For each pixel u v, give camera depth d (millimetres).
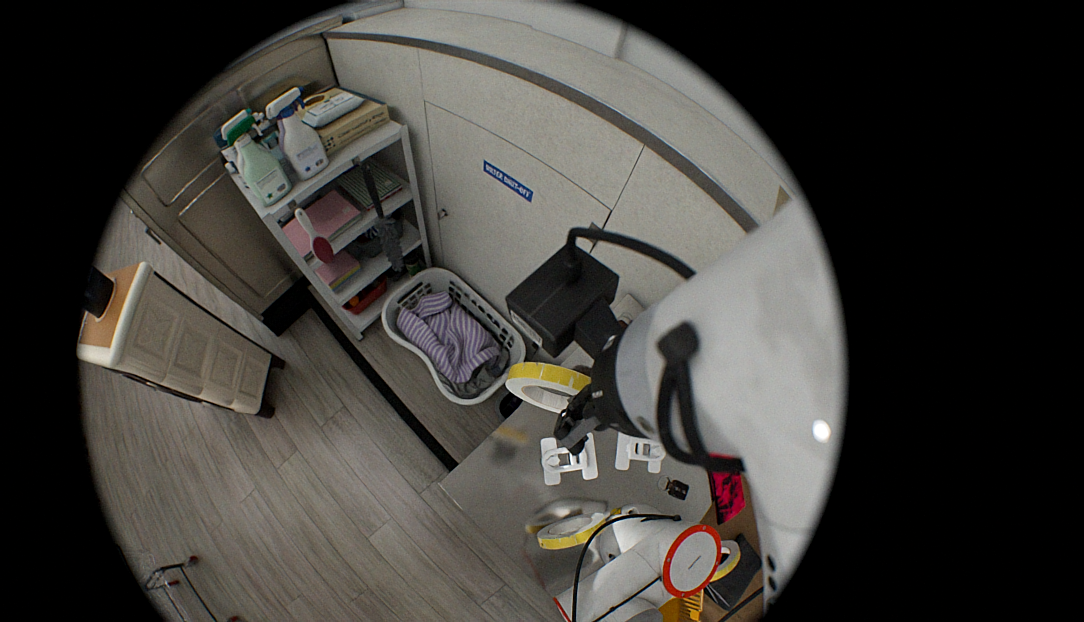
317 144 666
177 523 1435
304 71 722
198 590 1312
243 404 1354
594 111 405
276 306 1605
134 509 1432
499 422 1452
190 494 1494
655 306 130
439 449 1423
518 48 450
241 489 1514
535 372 319
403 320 1394
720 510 536
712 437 90
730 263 71
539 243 838
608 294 200
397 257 1162
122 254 2147
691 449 95
